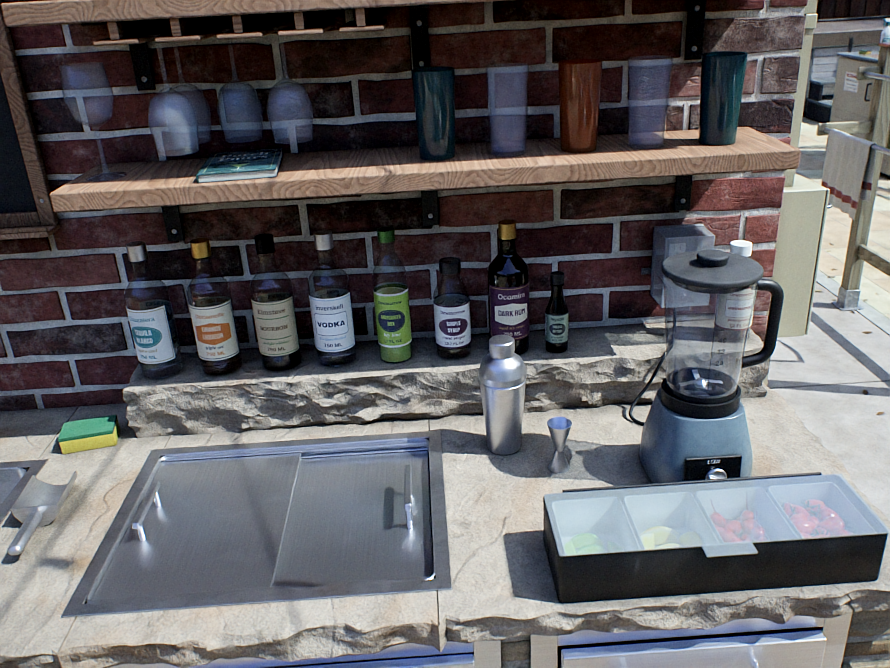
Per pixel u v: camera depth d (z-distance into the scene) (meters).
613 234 1.629
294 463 1.487
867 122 3.958
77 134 1.497
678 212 1.615
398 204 1.577
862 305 4.376
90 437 1.544
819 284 4.696
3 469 1.503
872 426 3.247
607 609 1.101
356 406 1.585
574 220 1.613
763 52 1.496
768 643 1.152
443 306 1.543
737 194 1.604
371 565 1.237
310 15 1.311
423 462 1.494
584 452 1.462
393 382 1.565
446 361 1.588
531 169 1.326
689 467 1.283
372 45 1.456
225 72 1.462
